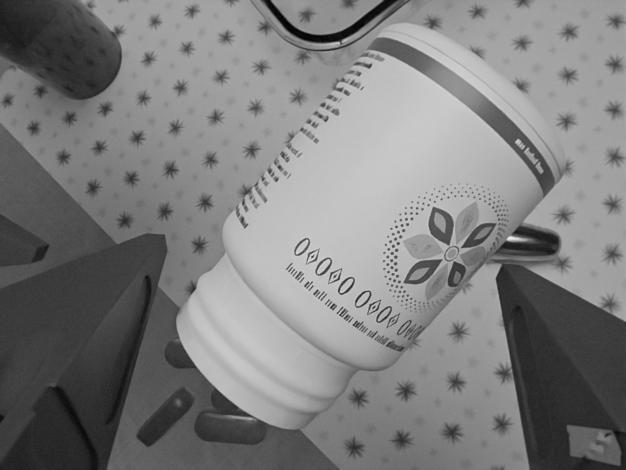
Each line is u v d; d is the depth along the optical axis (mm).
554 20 385
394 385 371
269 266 92
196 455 390
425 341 371
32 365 72
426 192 87
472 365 364
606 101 371
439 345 369
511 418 355
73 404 72
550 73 381
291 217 93
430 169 86
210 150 419
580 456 75
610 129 368
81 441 78
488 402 359
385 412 370
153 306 411
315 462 374
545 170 91
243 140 416
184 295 407
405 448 364
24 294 85
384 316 93
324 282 90
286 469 377
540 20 387
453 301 372
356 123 91
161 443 396
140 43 444
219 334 99
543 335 91
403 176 87
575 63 379
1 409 67
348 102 95
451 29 398
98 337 79
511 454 352
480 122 85
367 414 372
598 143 368
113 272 95
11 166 451
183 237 414
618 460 67
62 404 70
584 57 378
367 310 91
